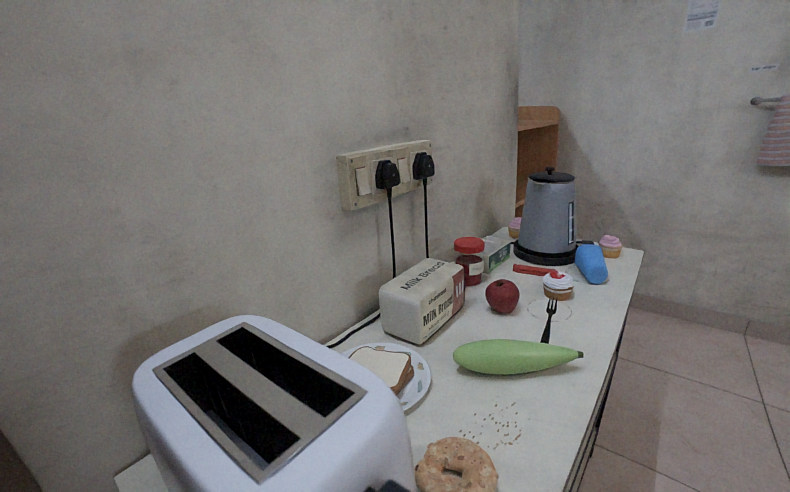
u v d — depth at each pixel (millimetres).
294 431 242
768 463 1137
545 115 2082
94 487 398
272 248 551
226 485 204
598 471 1160
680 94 1662
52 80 313
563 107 2054
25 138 306
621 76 1805
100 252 369
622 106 1849
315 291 635
